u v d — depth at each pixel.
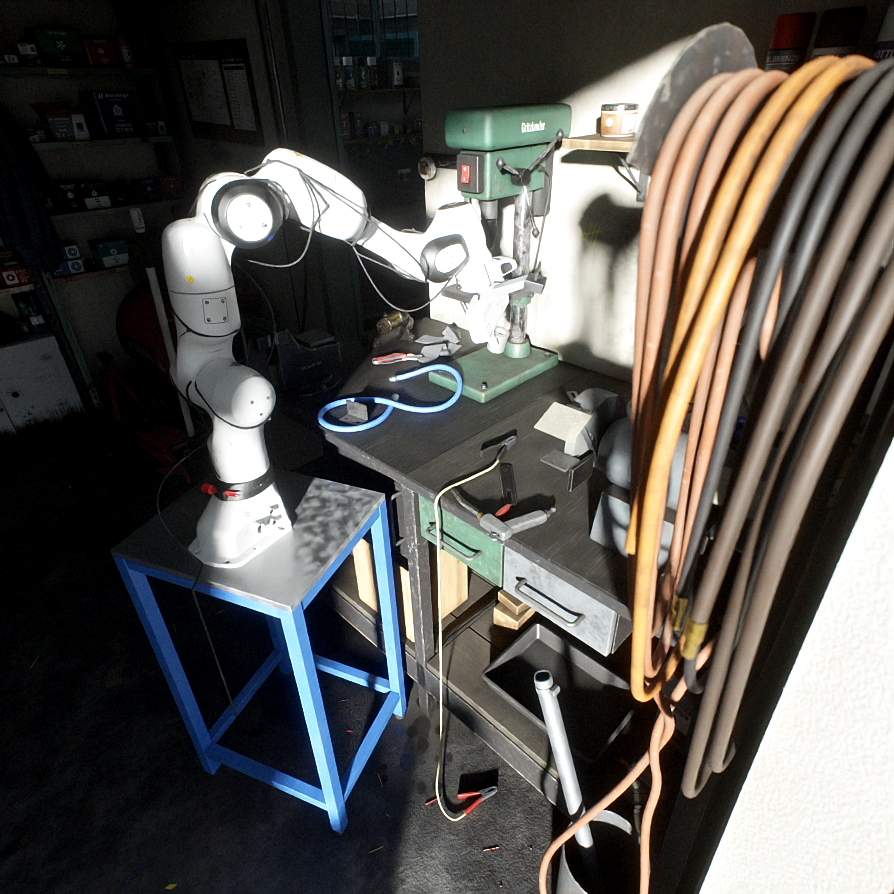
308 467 2.935
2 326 3.162
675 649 0.861
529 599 1.171
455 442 1.448
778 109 0.415
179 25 3.009
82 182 3.222
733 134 0.440
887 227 0.355
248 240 0.966
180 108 3.329
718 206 0.420
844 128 0.407
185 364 1.106
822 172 0.409
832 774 0.600
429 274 1.205
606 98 1.449
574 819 1.207
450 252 1.197
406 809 1.618
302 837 1.567
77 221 3.478
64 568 2.453
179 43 3.074
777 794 0.684
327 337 1.687
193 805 1.644
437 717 1.843
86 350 3.750
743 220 0.408
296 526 1.306
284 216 1.003
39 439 3.344
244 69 2.766
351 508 1.356
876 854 0.569
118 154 3.506
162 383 3.933
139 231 2.245
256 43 2.643
